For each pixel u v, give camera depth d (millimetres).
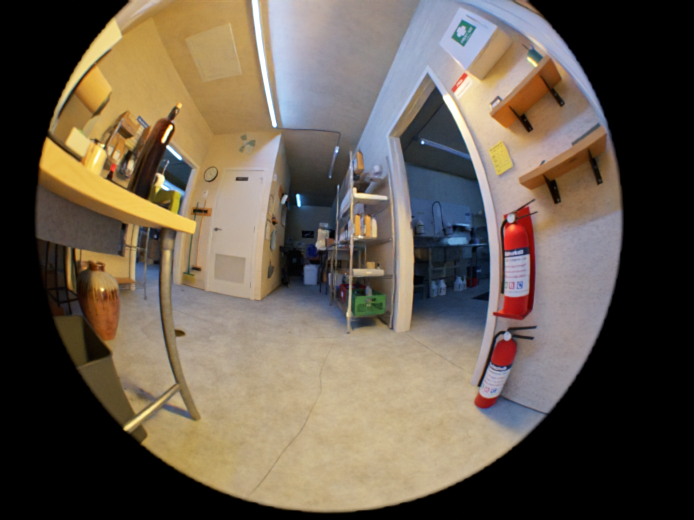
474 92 518
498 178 493
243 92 1857
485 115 497
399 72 1296
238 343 883
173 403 169
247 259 2254
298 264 6104
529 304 263
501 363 225
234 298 2010
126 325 411
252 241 2326
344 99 2103
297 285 3856
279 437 217
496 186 508
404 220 1470
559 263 174
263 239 2352
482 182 583
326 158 3720
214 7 486
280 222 3629
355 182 2009
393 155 1643
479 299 1626
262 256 2305
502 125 393
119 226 305
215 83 1571
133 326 459
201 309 1298
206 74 1368
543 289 220
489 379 229
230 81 1612
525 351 186
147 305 843
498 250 477
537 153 266
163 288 288
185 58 983
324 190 5548
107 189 110
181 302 1280
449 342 839
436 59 715
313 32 1090
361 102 2133
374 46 1223
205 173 2460
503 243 422
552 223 225
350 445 198
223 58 1218
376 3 676
